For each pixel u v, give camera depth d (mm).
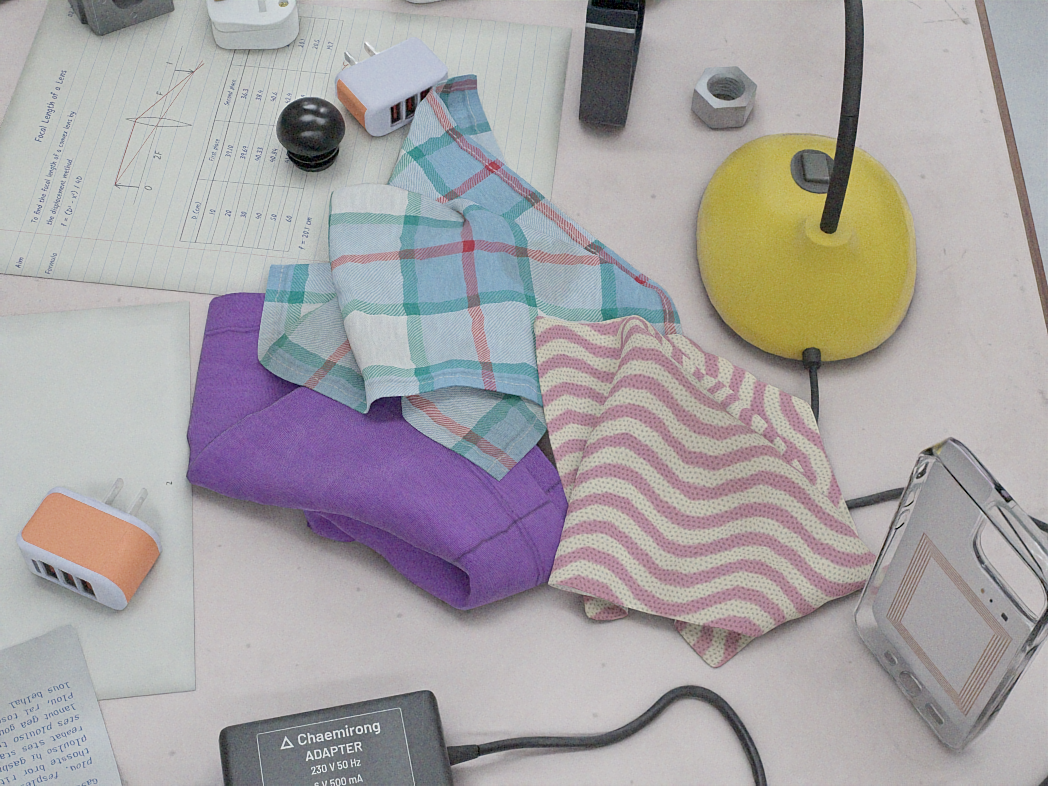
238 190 877
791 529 752
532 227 865
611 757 708
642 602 739
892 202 842
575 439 788
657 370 770
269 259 852
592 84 878
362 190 845
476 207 840
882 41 952
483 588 725
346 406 779
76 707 714
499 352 789
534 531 745
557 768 705
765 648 738
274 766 668
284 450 761
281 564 756
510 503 747
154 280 843
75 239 856
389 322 799
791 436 794
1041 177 2073
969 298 850
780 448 777
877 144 908
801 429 795
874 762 710
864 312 804
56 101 909
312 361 798
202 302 836
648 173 892
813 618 747
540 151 898
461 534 724
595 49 857
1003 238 873
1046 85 2162
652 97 923
